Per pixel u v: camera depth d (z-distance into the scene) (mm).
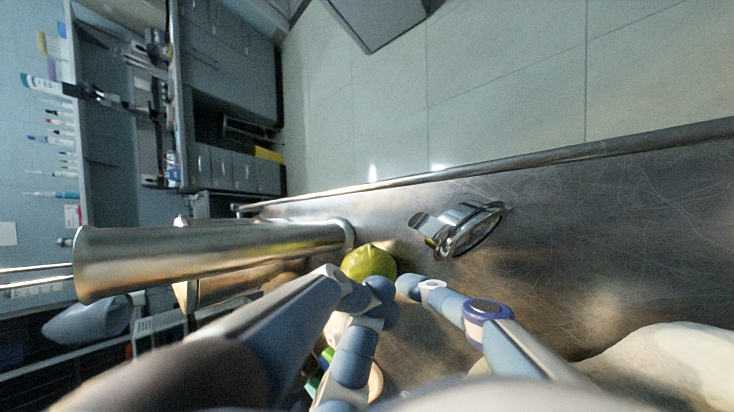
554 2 679
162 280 105
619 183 93
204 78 1471
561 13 669
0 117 1130
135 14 1367
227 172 1590
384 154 1199
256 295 1496
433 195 154
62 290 1287
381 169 1221
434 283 100
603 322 98
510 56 767
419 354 170
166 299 1680
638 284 91
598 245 98
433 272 158
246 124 1981
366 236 205
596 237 99
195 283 181
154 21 1416
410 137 1075
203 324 1831
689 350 65
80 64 1330
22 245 1181
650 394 71
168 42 1440
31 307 1203
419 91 1028
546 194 110
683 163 82
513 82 765
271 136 2277
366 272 141
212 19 1512
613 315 96
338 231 210
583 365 92
